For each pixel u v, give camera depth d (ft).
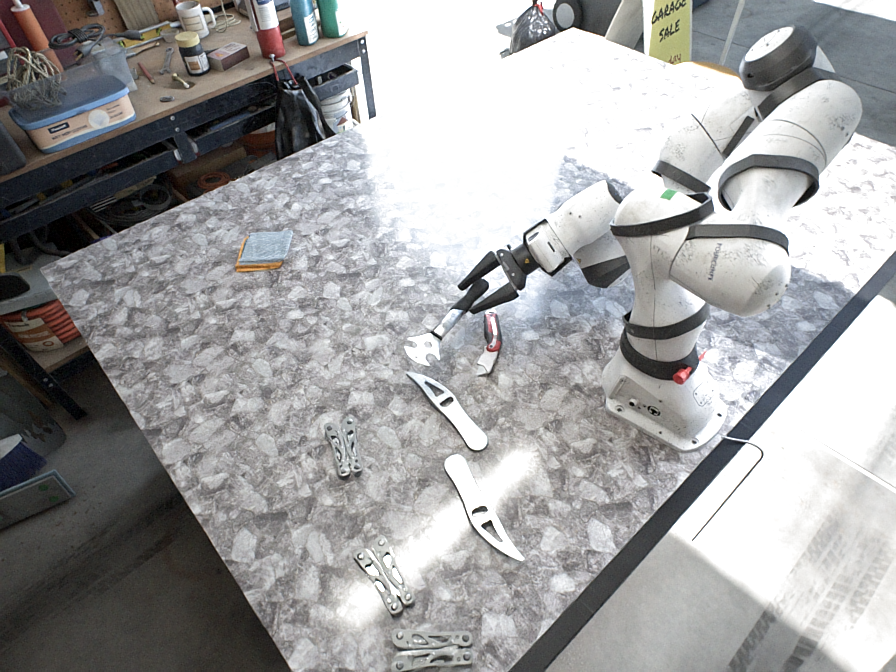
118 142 5.404
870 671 4.872
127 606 5.388
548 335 3.744
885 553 5.507
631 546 2.848
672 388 3.074
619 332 3.744
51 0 5.721
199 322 3.904
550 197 4.704
